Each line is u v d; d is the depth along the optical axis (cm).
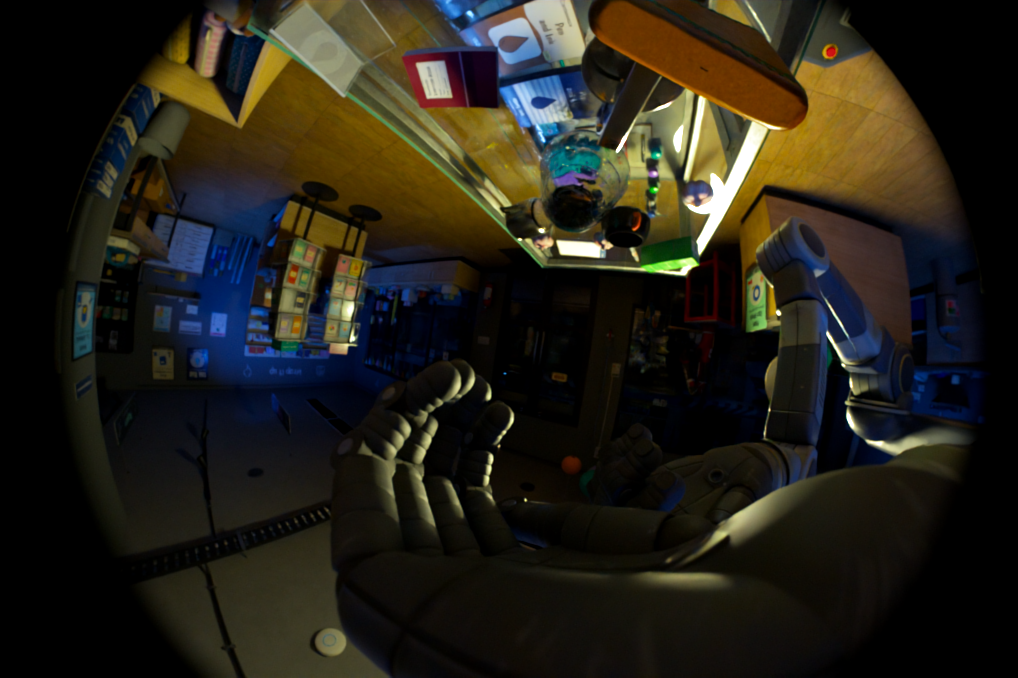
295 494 150.5
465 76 19.0
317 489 171.7
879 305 54.4
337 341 216.4
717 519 8.6
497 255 342.7
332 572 95.7
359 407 426.5
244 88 18.8
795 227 18.4
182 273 154.7
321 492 170.3
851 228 62.4
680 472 14.0
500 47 25.2
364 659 48.6
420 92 21.0
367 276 464.2
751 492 9.7
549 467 339.2
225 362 270.7
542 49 25.1
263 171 117.6
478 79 19.5
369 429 5.7
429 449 9.2
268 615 43.3
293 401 348.1
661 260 56.3
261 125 71.2
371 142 117.2
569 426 337.6
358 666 43.4
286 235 170.5
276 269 168.7
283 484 154.1
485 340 401.7
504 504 10.2
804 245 17.5
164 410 121.5
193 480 85.4
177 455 91.0
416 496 6.1
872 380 15.3
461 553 5.7
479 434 10.8
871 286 57.4
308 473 188.1
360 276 225.1
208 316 232.3
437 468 8.9
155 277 126.4
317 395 418.8
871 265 56.4
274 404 230.7
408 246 336.1
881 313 53.6
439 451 9.2
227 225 202.2
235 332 287.7
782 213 87.1
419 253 367.1
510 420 11.1
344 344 216.7
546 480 299.8
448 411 9.3
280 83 49.8
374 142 117.7
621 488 8.7
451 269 360.4
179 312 177.6
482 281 414.3
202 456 101.5
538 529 7.9
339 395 460.1
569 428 337.4
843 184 52.4
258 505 113.8
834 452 163.1
